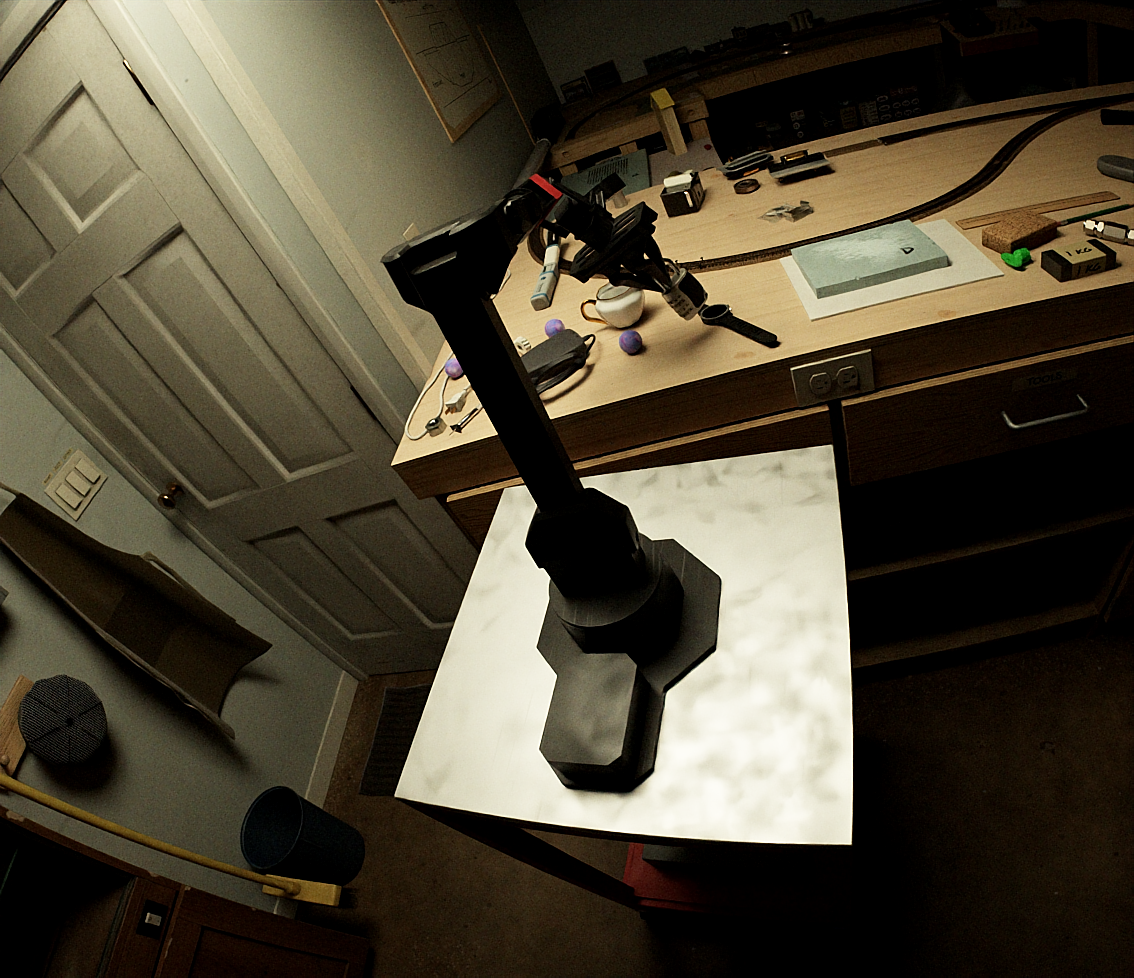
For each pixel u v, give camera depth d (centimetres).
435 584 167.6
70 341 113.2
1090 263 62.9
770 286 91.0
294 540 159.3
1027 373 71.7
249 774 160.5
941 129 110.4
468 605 78.6
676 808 50.7
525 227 45.9
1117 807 95.7
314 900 128.1
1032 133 95.3
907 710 134.4
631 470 92.9
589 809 53.8
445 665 73.1
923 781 121.4
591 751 52.3
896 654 134.0
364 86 111.1
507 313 122.1
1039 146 92.0
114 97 74.6
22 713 97.4
